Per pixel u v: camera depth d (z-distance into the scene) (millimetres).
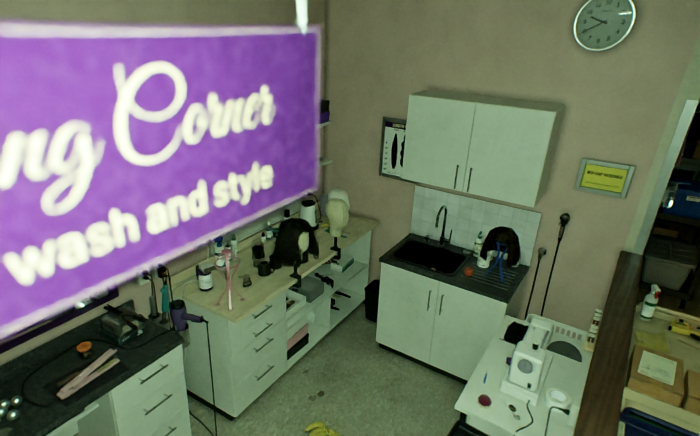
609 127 3021
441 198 3770
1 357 2355
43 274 542
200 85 656
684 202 4501
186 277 3180
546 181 3277
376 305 4225
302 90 846
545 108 2958
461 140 3214
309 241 3245
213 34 654
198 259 3256
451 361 3592
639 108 2913
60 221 542
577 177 3197
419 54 3494
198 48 639
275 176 841
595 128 3061
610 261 3279
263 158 802
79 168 545
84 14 2276
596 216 3228
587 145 3115
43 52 489
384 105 3777
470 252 3733
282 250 3080
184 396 2864
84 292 588
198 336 3093
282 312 3337
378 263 4338
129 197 606
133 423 2584
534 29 3059
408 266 3502
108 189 579
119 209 598
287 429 3210
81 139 539
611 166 3073
